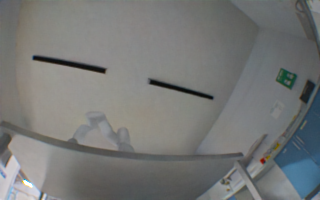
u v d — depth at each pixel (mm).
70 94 2181
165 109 2712
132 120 2706
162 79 2376
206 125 3196
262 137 1699
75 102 2278
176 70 2335
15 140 353
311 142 712
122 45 1964
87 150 450
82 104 2327
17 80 1757
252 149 1825
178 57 2221
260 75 2124
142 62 2161
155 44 2048
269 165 1316
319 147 585
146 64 2190
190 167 609
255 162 1802
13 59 1503
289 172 872
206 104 2850
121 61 2089
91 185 570
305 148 771
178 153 3566
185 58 2249
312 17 320
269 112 1824
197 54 2245
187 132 3182
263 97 2007
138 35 1931
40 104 2129
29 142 371
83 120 2503
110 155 473
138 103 2533
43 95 2060
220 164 677
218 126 3070
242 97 2525
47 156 421
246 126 2280
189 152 3650
